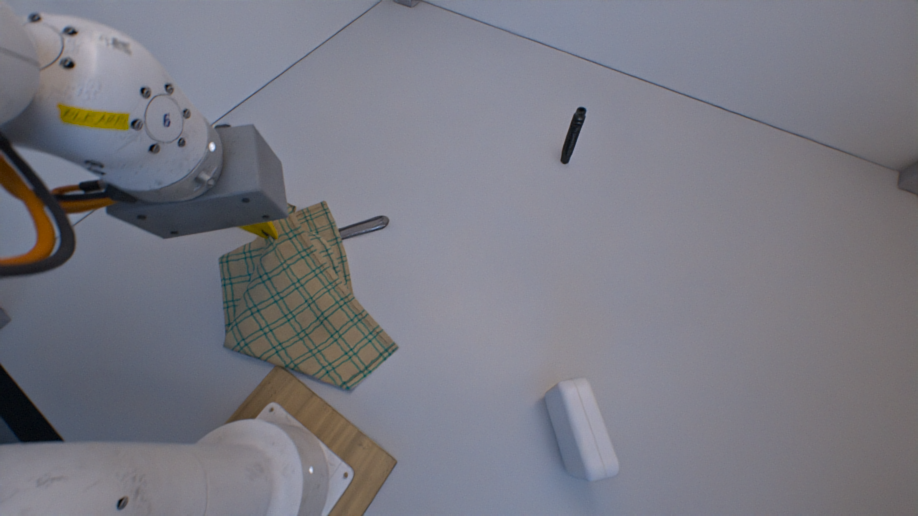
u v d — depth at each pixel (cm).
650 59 66.1
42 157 49.5
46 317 49.1
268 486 30.6
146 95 20.8
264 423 34.5
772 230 53.1
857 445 39.9
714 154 60.2
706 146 61.1
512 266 51.2
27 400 44.3
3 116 15.0
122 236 55.0
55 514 15.3
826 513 37.1
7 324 48.7
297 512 31.1
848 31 49.4
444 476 39.3
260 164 31.1
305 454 34.6
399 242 53.5
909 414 41.2
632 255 51.6
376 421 42.1
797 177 57.6
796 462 39.3
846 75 52.8
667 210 55.1
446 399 43.0
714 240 52.5
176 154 24.1
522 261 51.5
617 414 41.9
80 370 45.6
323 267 51.0
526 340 46.2
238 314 46.1
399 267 51.5
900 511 37.0
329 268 51.1
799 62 54.7
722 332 46.1
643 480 38.8
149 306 49.5
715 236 52.8
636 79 69.6
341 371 44.0
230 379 44.7
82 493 16.3
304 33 72.7
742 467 39.1
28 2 42.2
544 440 40.8
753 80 59.6
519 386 43.6
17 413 43.6
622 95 67.5
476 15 79.3
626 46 66.8
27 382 45.0
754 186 56.9
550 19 70.9
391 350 45.8
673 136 62.4
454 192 57.6
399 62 73.6
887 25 47.1
